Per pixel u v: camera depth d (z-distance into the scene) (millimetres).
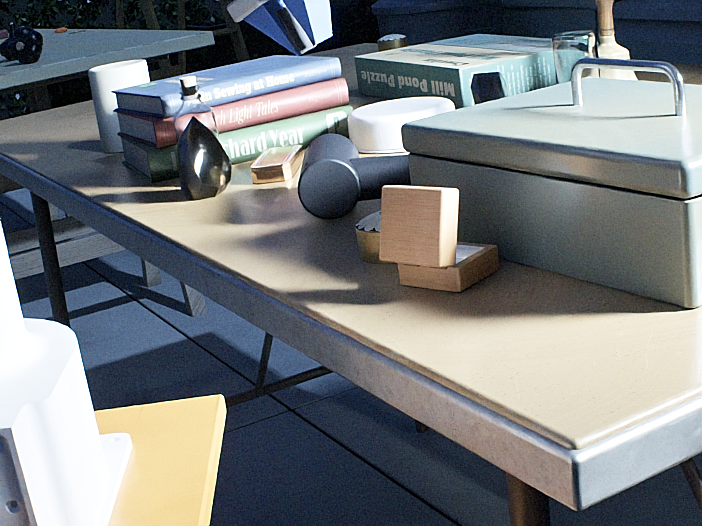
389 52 1434
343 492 1976
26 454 428
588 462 460
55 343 501
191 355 2739
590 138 632
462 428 532
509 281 667
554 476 471
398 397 583
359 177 857
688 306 580
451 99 1238
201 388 2528
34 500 429
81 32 3533
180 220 928
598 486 466
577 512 1795
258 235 847
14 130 1624
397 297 667
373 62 1394
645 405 483
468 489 1923
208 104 1093
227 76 1140
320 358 661
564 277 660
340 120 1153
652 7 3447
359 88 1452
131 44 2684
